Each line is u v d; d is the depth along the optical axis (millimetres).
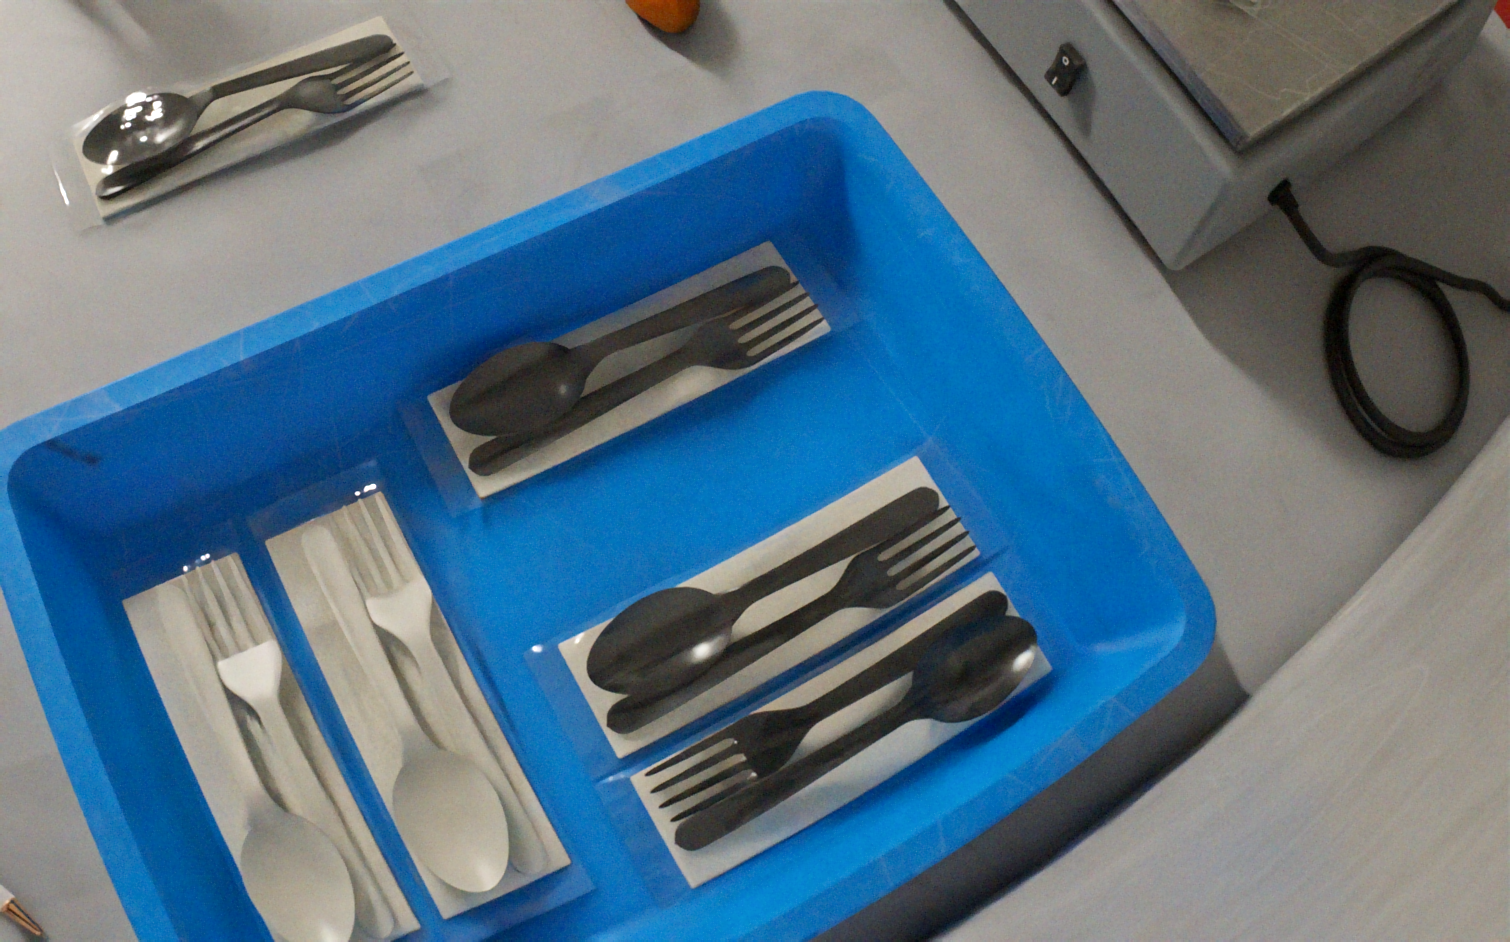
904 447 513
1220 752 351
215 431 510
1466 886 93
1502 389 499
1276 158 484
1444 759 137
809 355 540
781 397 530
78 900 423
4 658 480
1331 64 481
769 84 629
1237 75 479
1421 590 300
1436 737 151
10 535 459
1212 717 435
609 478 513
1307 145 497
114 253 588
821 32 647
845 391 530
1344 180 582
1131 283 556
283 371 508
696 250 565
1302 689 335
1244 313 542
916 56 636
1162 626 425
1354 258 533
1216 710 436
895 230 536
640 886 419
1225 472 498
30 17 674
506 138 616
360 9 666
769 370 537
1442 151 589
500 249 523
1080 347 539
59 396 547
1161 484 499
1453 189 573
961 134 608
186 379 495
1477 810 109
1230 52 486
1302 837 166
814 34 646
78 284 579
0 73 652
